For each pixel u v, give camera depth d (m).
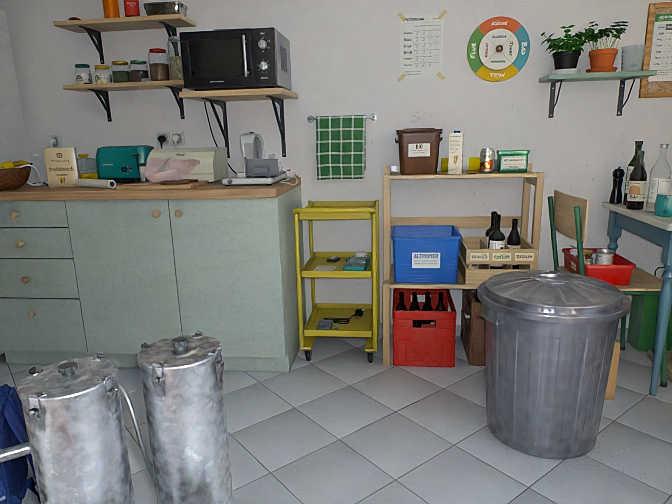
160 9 2.471
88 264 2.387
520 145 2.568
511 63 2.471
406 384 2.312
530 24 2.432
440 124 2.591
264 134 2.712
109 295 2.413
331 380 2.368
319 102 2.638
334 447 1.861
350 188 2.726
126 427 2.029
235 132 2.729
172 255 2.324
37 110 2.835
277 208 2.211
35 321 2.497
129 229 2.319
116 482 0.902
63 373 0.872
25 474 1.689
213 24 2.609
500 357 1.777
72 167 2.475
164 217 2.284
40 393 0.822
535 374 1.686
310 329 2.568
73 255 2.385
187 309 2.380
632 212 2.237
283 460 1.794
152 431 0.959
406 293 2.799
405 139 2.397
